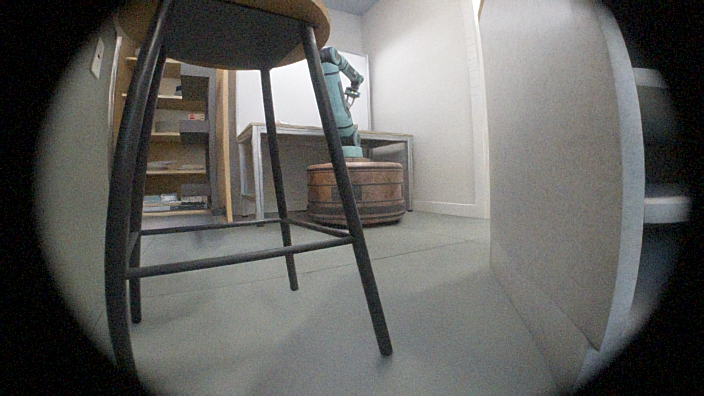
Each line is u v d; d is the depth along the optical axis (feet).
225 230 5.181
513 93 1.739
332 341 1.481
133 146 0.866
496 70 2.121
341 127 5.550
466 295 2.045
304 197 8.712
